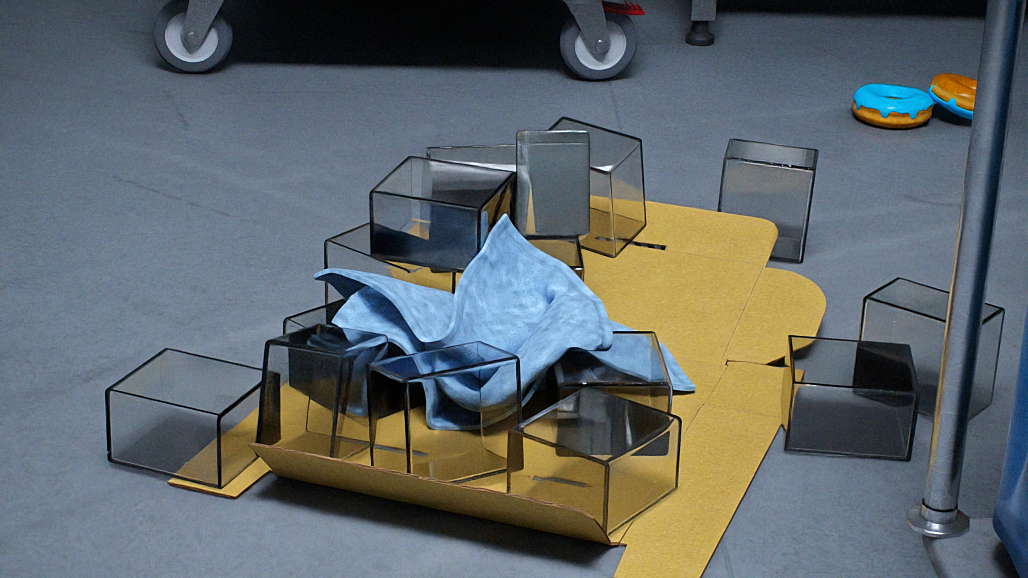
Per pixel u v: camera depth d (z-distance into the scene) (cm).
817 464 152.1
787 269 189.2
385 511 143.3
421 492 140.0
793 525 143.2
